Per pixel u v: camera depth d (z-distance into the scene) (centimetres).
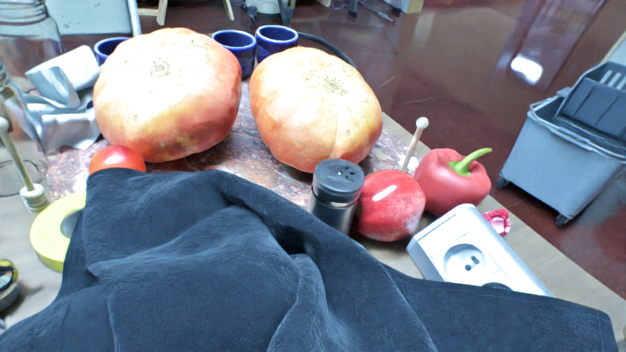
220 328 27.9
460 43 304.5
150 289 27.4
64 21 101.8
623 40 222.2
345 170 38.9
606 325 30.7
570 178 147.5
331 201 37.5
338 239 34.3
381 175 41.1
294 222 35.0
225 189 38.4
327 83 48.0
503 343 32.8
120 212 37.1
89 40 235.9
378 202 39.5
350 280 34.3
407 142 59.7
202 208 37.6
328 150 44.9
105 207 37.4
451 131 206.5
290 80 45.2
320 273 33.8
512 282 34.7
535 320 32.1
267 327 28.2
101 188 39.0
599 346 29.8
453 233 39.7
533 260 44.7
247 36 67.1
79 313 26.7
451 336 35.3
